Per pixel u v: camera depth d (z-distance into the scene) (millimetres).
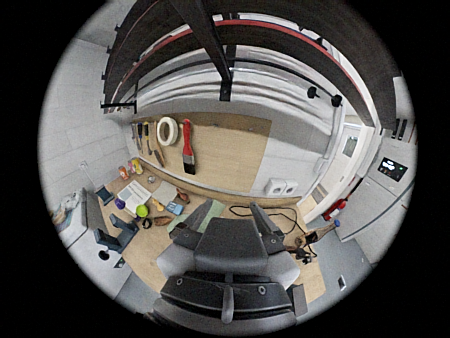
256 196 364
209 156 301
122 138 448
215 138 270
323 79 98
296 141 232
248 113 234
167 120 233
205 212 95
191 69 196
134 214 126
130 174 340
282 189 266
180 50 63
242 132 247
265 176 308
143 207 177
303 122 201
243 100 222
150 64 66
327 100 129
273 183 270
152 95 253
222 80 193
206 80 211
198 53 162
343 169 604
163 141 251
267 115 225
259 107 221
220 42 56
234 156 282
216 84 213
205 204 110
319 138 199
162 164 339
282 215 280
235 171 305
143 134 345
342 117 109
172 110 271
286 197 332
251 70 144
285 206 332
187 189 413
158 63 76
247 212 328
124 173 263
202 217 81
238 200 365
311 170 255
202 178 355
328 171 1112
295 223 207
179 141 302
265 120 220
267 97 203
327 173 1133
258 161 273
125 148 506
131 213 113
